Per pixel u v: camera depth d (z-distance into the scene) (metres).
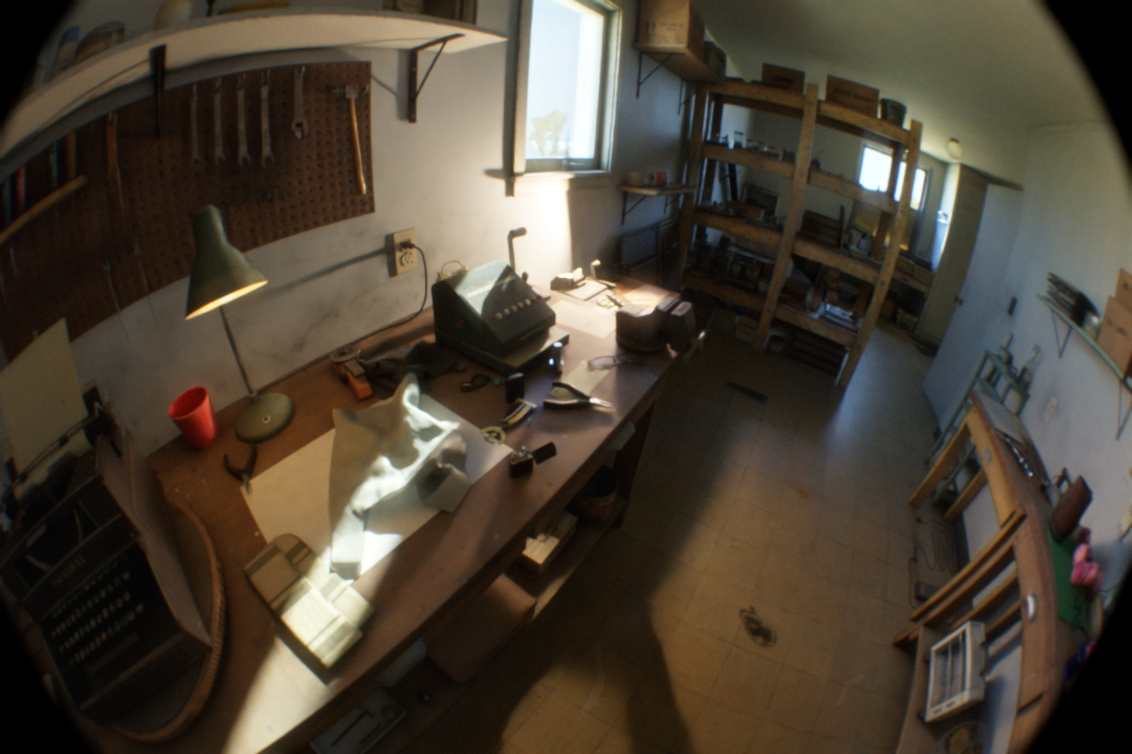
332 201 0.712
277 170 0.570
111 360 0.374
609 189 1.733
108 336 0.358
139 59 0.154
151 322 0.448
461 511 0.531
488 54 0.874
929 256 3.369
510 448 0.649
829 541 1.336
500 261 0.947
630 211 2.002
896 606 0.970
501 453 0.637
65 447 0.169
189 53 0.250
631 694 0.888
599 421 0.722
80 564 0.126
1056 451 0.517
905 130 1.397
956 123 1.421
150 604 0.221
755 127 4.326
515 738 0.752
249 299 0.643
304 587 0.369
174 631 0.213
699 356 2.659
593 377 0.844
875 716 0.591
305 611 0.342
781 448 1.870
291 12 0.305
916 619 0.863
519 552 0.608
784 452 1.843
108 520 0.184
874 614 0.976
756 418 2.088
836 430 1.996
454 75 0.829
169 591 0.214
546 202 1.388
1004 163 1.333
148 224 0.371
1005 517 0.570
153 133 0.300
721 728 0.746
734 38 2.014
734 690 0.858
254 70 0.414
